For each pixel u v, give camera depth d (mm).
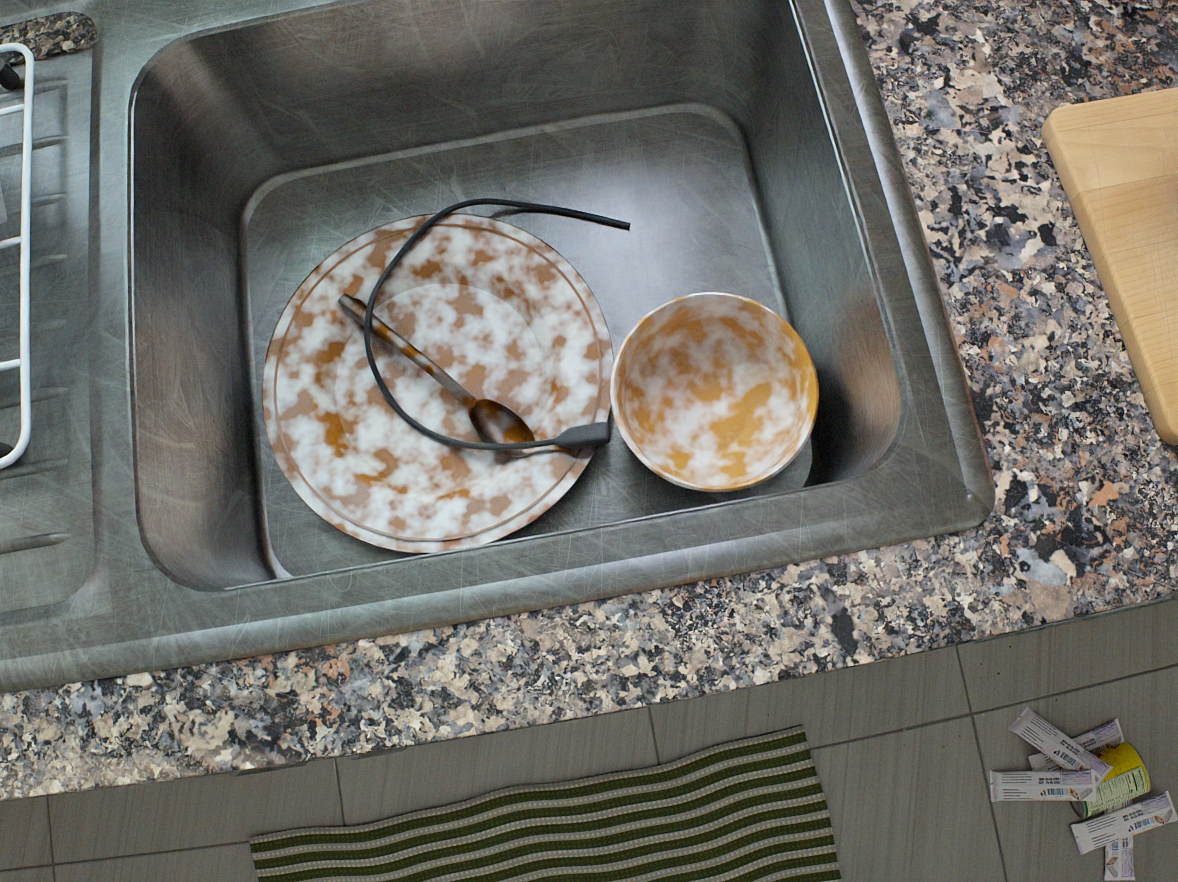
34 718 520
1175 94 591
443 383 721
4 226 605
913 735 1379
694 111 803
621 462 728
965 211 590
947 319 568
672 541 539
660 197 783
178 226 667
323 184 792
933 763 1368
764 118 733
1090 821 1321
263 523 719
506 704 520
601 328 732
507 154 796
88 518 554
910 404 556
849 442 659
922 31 625
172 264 648
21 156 619
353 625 528
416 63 705
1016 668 1399
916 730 1380
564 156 794
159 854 1349
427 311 756
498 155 796
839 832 1346
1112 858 1313
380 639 530
